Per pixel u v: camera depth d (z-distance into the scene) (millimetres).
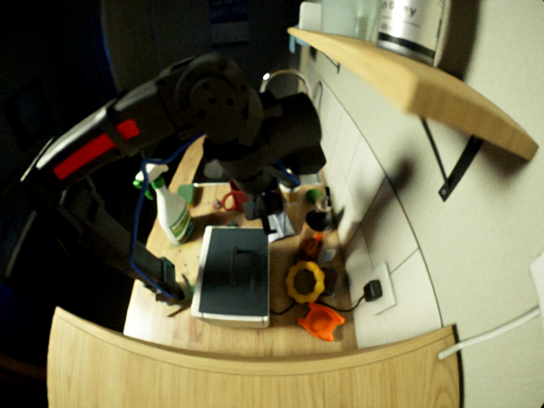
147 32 1455
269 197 299
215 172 957
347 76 506
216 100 141
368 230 417
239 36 1738
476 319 120
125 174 2173
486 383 62
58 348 100
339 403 111
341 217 598
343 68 527
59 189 146
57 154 121
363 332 381
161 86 126
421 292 223
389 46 134
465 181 166
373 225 395
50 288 1082
